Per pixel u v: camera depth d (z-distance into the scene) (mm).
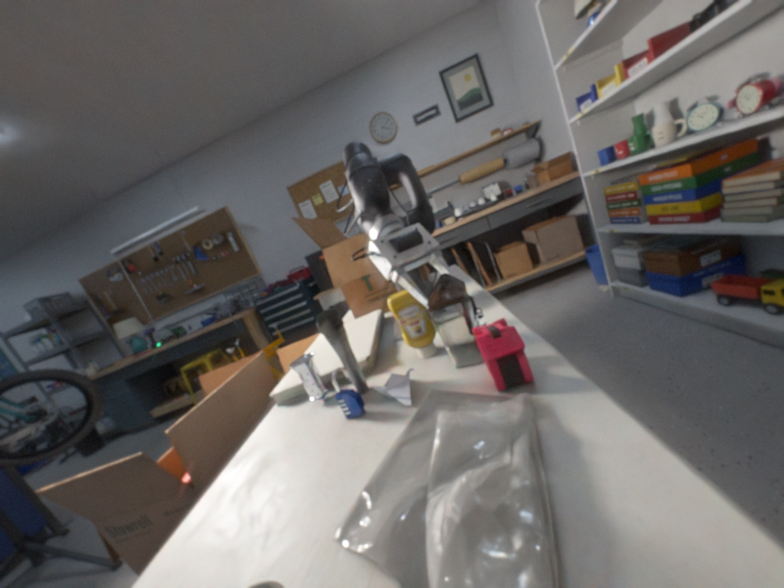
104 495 580
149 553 640
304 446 414
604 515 191
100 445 3191
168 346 2784
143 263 3215
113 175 2712
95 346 3547
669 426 899
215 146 2891
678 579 149
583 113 1443
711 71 1142
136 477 561
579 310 1835
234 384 790
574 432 260
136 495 588
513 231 2949
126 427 3122
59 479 2766
